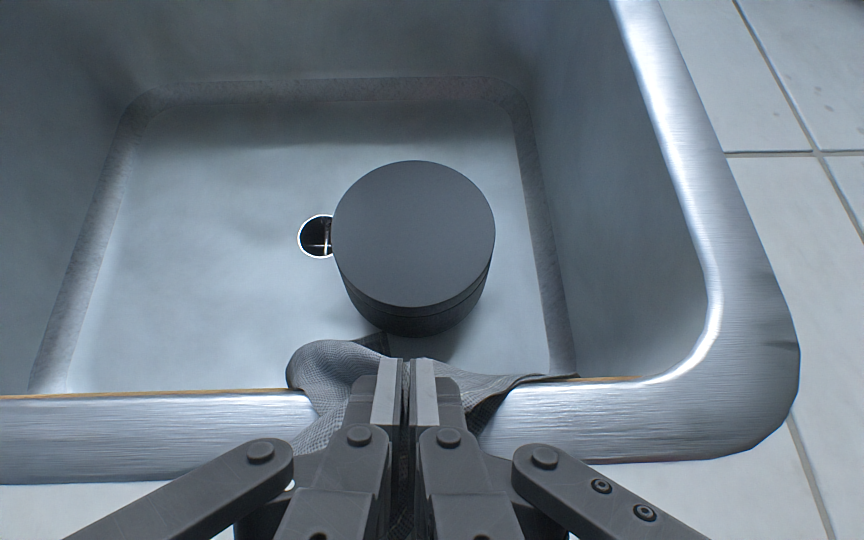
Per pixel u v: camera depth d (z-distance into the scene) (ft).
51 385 1.042
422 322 0.974
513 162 1.373
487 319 1.160
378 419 0.329
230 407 0.519
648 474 0.496
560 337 1.097
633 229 0.807
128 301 1.173
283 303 1.180
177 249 1.245
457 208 1.008
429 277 0.932
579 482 0.265
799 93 0.763
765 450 0.508
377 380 0.387
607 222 0.909
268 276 1.215
